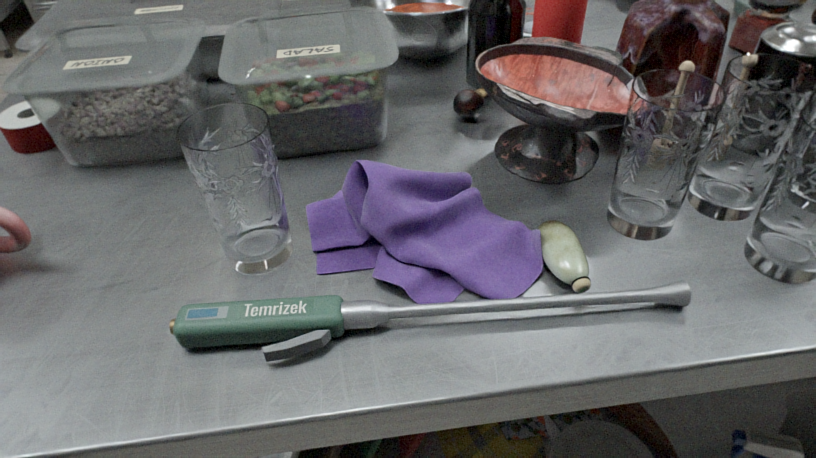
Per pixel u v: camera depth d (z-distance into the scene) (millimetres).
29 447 367
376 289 458
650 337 412
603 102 545
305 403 383
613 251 480
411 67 756
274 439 383
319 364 406
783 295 436
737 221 501
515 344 412
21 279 484
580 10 594
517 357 403
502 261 469
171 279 476
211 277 476
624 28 560
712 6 540
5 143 652
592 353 403
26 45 696
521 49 585
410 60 772
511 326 424
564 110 478
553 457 878
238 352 417
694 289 444
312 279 469
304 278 471
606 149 593
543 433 1038
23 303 463
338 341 421
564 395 394
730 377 408
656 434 1016
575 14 594
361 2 801
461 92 630
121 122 592
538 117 511
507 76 584
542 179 553
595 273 461
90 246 512
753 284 446
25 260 501
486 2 620
